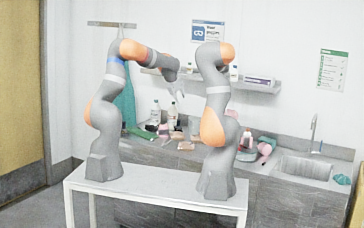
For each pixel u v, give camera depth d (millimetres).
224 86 1889
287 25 2562
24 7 3071
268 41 2657
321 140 2538
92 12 3387
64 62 3598
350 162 2506
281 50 2625
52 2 3287
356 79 2404
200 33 2903
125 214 2941
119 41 2077
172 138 2800
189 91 3072
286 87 2668
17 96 3202
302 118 2659
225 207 1863
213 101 1888
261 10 2629
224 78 1906
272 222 2317
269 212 2313
